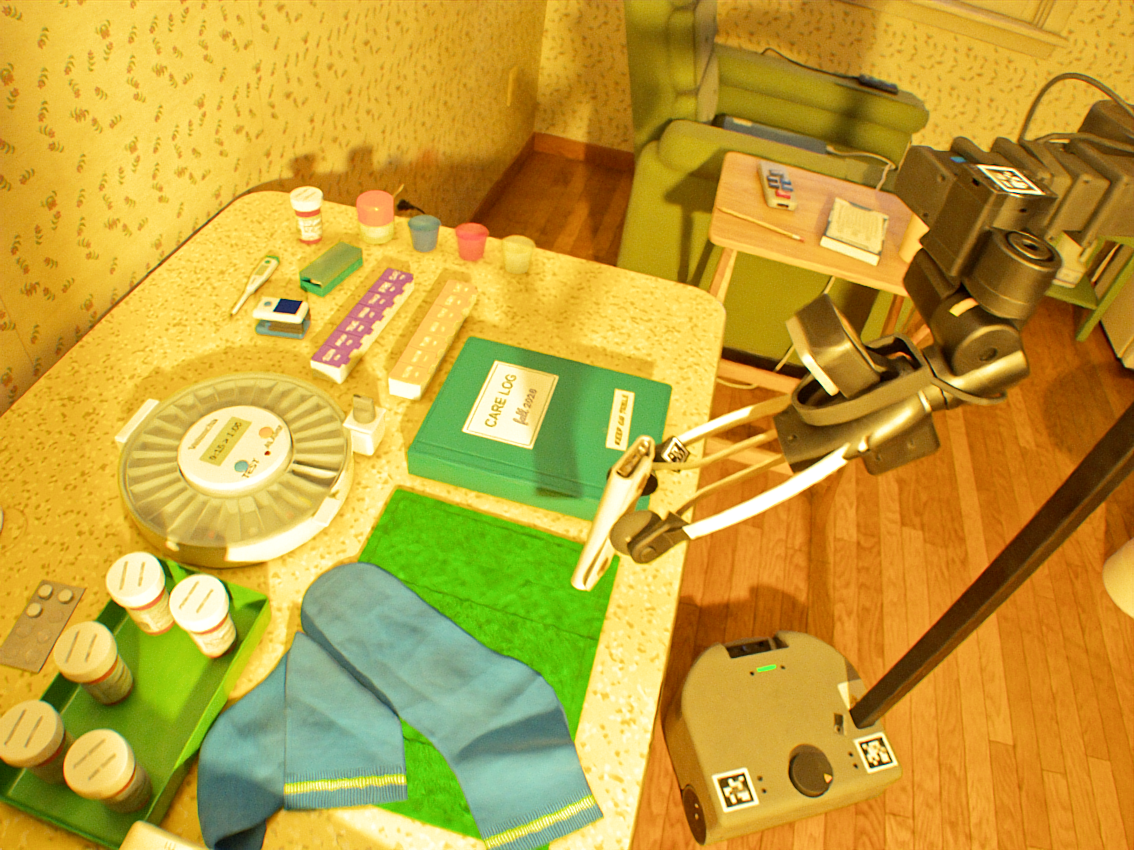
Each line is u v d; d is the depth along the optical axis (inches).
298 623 23.47
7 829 17.64
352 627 23.39
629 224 70.15
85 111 28.43
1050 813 50.40
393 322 34.42
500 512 27.74
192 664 21.76
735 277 70.93
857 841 47.89
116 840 17.90
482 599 24.90
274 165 44.66
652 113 67.40
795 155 63.37
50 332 30.12
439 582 25.14
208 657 22.01
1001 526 70.28
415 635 23.53
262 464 25.42
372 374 31.87
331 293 35.35
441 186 76.88
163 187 35.00
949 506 71.24
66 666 18.40
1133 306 91.37
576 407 30.27
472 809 20.03
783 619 59.95
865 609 61.58
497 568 25.83
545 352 34.33
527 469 27.67
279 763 20.04
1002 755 53.40
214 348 31.70
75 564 23.52
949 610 38.29
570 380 31.33
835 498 69.99
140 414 26.51
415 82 62.12
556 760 20.62
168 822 18.60
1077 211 18.48
